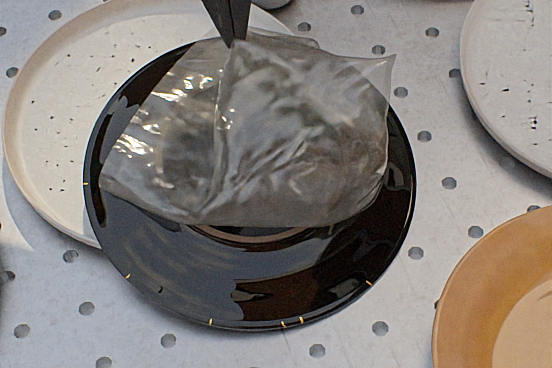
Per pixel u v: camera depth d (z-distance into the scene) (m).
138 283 0.927
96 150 0.977
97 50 1.074
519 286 0.925
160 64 1.018
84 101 1.044
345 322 0.927
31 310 0.947
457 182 0.991
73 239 0.980
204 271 0.919
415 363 0.905
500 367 0.892
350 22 1.090
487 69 1.040
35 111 1.041
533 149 0.992
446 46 1.069
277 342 0.921
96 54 1.072
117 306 0.945
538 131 1.002
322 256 0.929
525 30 1.060
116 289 0.953
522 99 1.020
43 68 1.065
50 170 1.006
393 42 1.074
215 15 0.875
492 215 0.972
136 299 0.947
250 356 0.915
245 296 0.917
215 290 0.917
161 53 1.069
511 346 0.901
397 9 1.095
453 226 0.968
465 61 1.040
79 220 0.978
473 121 1.023
